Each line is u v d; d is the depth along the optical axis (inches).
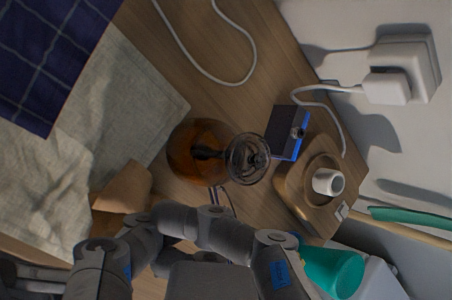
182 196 14.83
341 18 13.07
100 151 11.16
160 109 12.23
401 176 24.05
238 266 2.14
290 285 3.82
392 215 26.27
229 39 13.03
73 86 9.52
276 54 15.13
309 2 12.96
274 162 18.21
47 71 8.70
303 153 17.98
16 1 7.34
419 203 26.48
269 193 18.92
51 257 11.28
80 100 9.91
